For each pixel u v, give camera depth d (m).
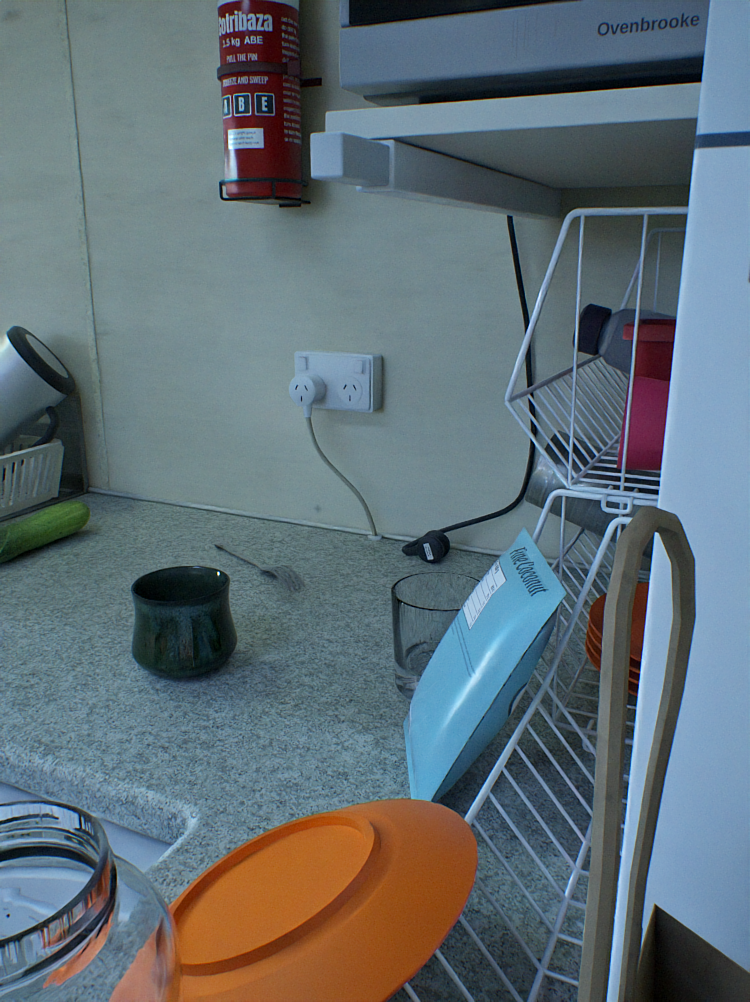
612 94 0.469
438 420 1.059
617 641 0.111
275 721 0.679
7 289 1.322
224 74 0.949
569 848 0.534
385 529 1.134
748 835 0.276
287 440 1.166
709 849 0.284
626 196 0.898
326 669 0.765
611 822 0.107
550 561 1.035
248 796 0.585
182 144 1.118
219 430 1.212
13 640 0.821
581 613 0.888
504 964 0.446
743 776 0.272
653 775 0.164
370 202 1.025
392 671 0.762
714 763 0.275
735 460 0.249
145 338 1.228
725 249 0.236
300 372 1.090
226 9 0.927
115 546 1.088
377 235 1.032
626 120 0.470
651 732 0.282
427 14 0.505
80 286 1.256
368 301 1.059
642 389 0.619
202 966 0.363
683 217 0.880
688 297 0.243
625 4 0.461
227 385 1.186
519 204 0.787
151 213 1.168
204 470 1.243
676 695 0.151
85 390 1.305
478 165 0.677
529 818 0.563
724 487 0.252
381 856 0.401
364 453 1.118
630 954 0.190
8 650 0.800
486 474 1.050
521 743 0.650
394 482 1.109
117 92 1.141
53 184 1.230
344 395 1.069
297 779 0.604
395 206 1.012
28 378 1.198
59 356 1.310
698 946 0.224
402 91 0.551
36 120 1.213
